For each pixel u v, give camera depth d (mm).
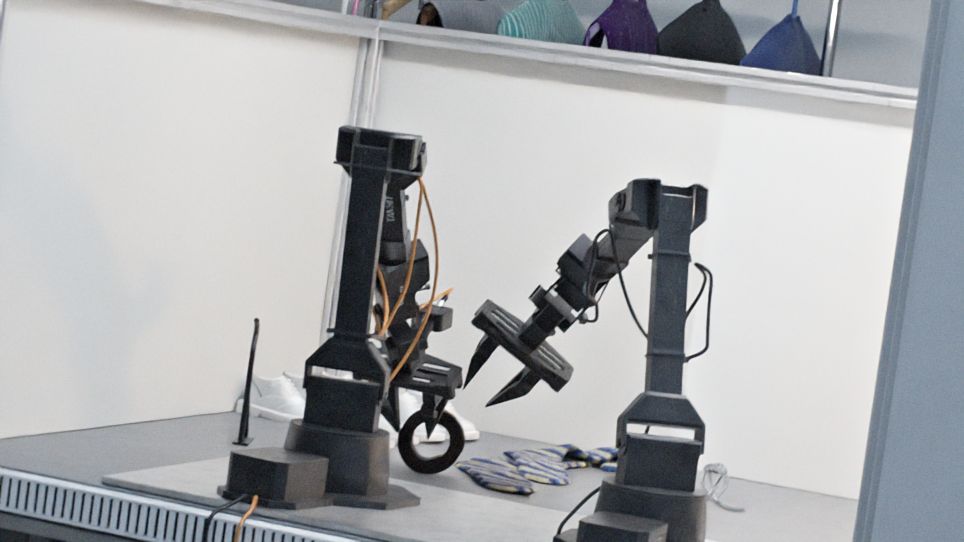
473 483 3844
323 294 4494
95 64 3741
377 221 3473
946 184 1133
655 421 3352
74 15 3673
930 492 1137
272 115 4236
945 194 1133
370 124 4490
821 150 4227
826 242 4225
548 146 4389
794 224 4243
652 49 4834
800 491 4226
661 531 3245
